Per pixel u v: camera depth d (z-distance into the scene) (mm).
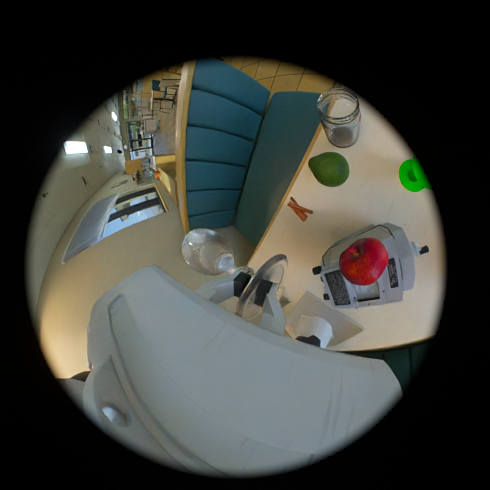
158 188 1358
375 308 145
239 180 614
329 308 282
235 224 963
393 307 94
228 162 469
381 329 122
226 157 429
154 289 57
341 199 154
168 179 934
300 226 282
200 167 418
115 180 1701
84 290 320
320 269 188
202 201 616
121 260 552
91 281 377
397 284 51
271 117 228
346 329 233
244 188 673
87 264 410
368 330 165
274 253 419
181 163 345
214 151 371
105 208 781
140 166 2188
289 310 483
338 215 178
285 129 245
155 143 3729
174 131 1479
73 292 258
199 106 136
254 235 840
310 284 335
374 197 87
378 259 54
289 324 506
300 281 368
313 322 330
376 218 102
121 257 563
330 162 100
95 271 424
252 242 897
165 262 651
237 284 81
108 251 545
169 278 68
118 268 514
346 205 151
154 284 61
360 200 117
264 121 266
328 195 175
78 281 315
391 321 95
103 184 1492
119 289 52
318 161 120
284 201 282
